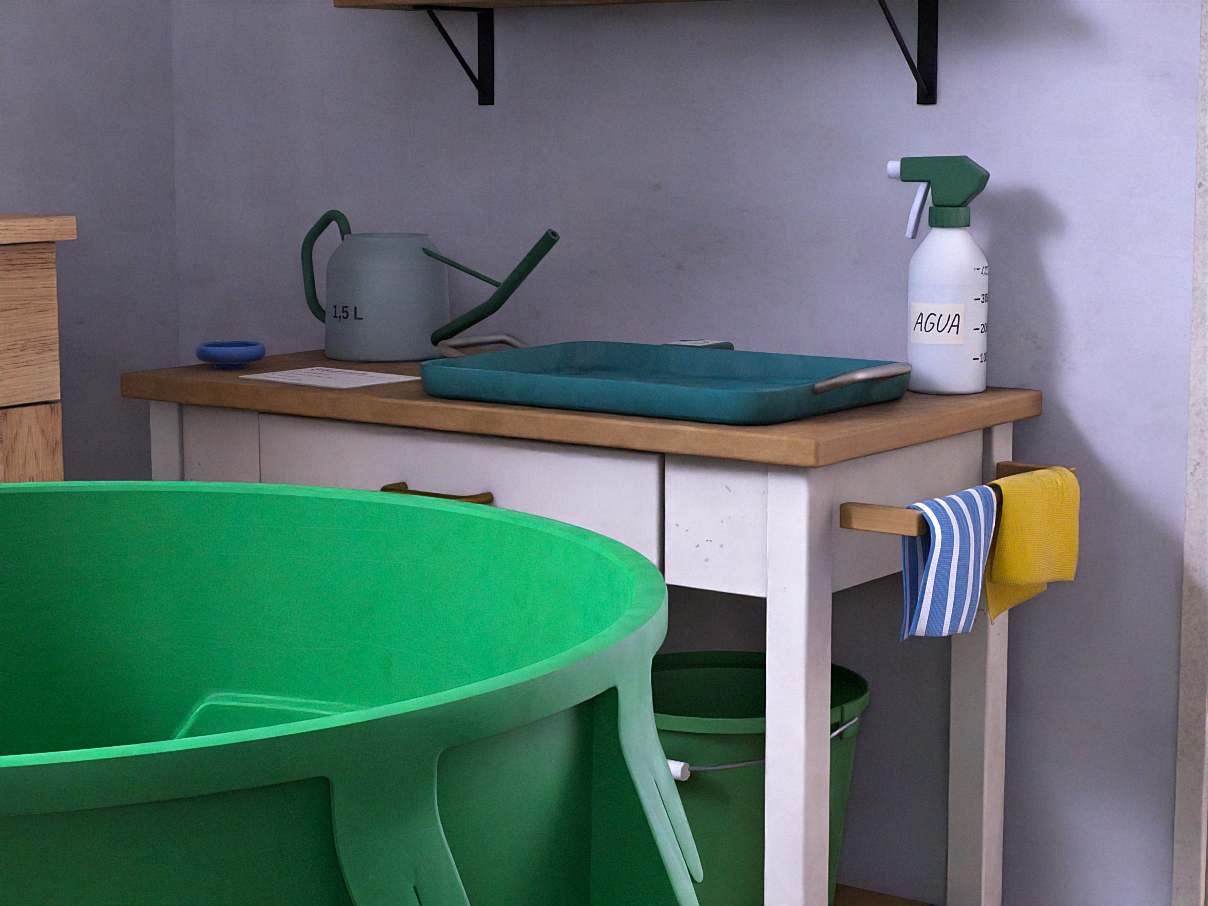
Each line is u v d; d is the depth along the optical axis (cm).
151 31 279.3
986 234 221.4
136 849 82.3
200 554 138.3
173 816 82.7
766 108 234.0
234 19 275.5
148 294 282.4
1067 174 215.8
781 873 195.5
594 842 99.1
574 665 93.8
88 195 273.7
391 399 212.5
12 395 216.4
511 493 208.1
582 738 97.5
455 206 259.0
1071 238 216.3
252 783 82.6
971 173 212.6
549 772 95.0
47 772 79.6
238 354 234.5
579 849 98.1
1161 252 211.3
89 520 138.4
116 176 276.9
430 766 87.2
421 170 261.3
